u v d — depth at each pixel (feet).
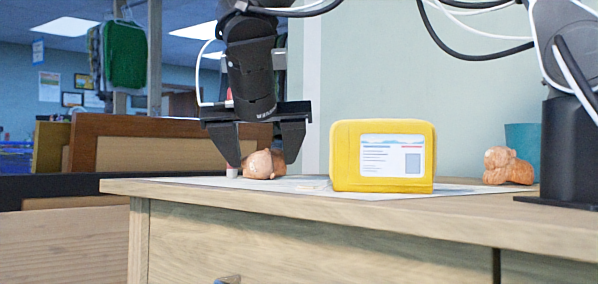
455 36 3.644
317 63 4.555
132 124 3.976
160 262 2.521
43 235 3.563
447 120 3.671
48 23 23.667
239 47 2.210
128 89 15.133
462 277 1.433
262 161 2.649
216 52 29.181
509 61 3.380
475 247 1.408
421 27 3.833
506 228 1.245
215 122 2.571
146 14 21.464
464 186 2.430
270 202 1.827
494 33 3.453
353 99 4.265
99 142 3.859
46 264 3.577
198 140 4.348
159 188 2.344
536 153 2.928
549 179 1.668
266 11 2.112
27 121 28.484
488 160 2.685
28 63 28.529
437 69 3.734
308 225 1.841
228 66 2.356
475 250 1.408
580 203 1.550
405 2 3.934
